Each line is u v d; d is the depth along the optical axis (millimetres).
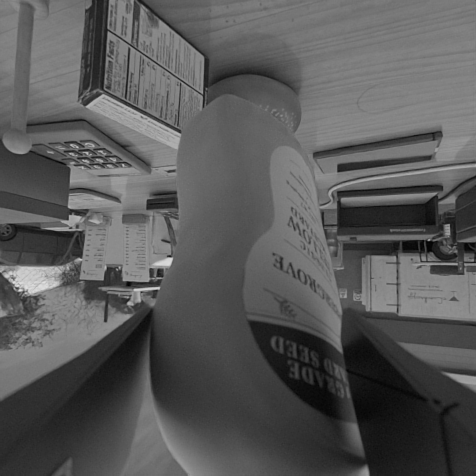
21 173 407
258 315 76
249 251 86
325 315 98
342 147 384
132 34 173
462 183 510
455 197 615
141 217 895
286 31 201
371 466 70
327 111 299
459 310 6520
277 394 67
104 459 62
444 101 276
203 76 221
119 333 72
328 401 76
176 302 79
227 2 180
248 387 65
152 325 83
